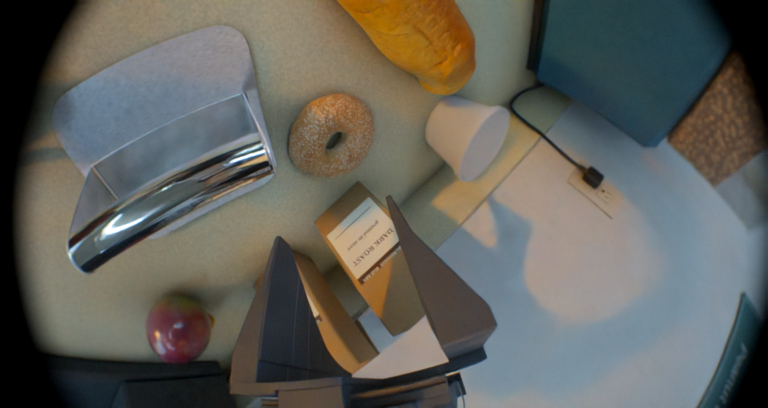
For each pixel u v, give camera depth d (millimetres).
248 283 259
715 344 123
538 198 353
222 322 265
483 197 358
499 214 363
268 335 84
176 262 163
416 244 92
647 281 234
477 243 356
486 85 318
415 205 387
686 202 239
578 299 272
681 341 167
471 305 70
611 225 292
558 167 362
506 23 240
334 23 134
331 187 257
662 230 249
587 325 251
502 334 290
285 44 124
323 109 163
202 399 221
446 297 74
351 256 239
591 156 348
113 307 118
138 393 135
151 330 129
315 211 265
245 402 316
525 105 409
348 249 244
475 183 372
